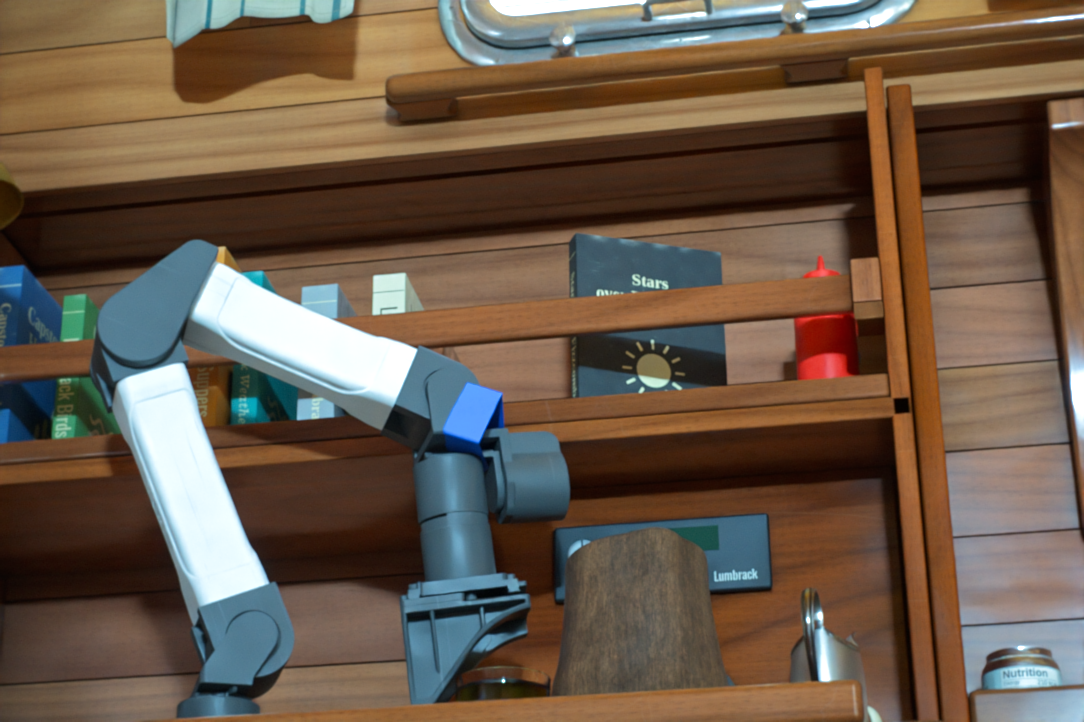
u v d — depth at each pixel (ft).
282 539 6.755
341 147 6.881
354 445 6.164
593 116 6.770
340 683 6.730
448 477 5.749
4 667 6.944
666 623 5.170
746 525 6.216
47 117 7.120
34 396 6.841
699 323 6.189
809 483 6.264
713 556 6.195
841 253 7.034
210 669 5.340
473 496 5.754
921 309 6.152
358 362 5.826
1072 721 5.616
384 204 7.116
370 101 6.932
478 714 4.789
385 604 6.811
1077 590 6.457
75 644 6.934
